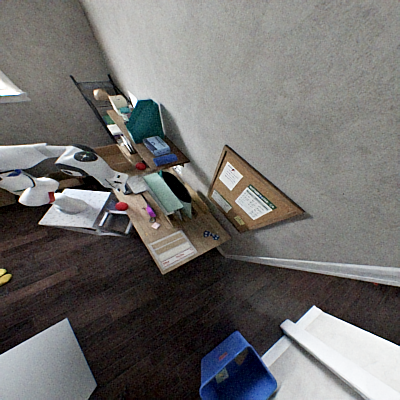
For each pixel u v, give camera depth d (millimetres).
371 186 294
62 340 1244
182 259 1046
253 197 632
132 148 1516
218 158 702
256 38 311
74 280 1576
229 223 1088
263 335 1547
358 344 1181
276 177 479
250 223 794
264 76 339
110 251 1774
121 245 1827
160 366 1328
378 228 326
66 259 1669
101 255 1738
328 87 265
